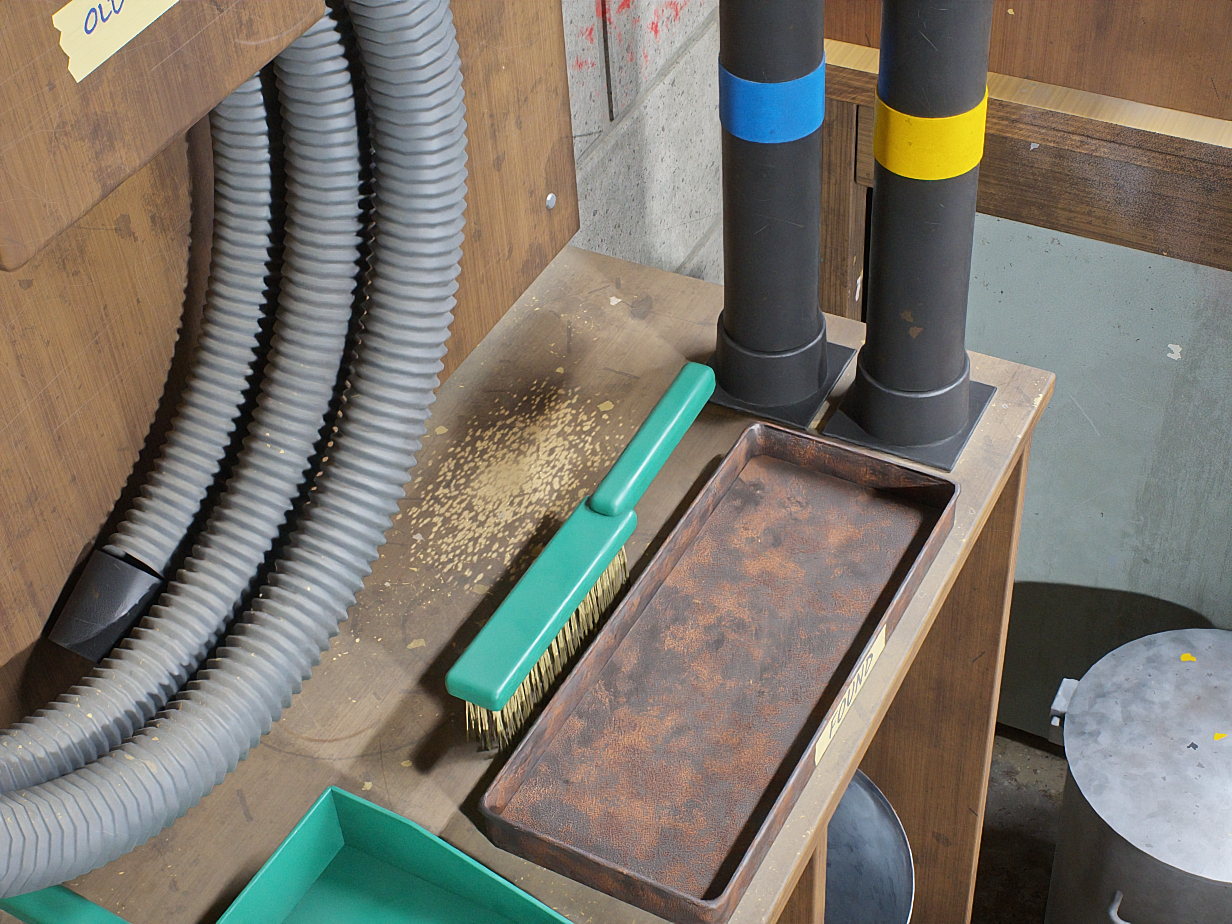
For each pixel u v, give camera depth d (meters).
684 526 1.132
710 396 1.252
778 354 1.215
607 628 1.067
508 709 1.027
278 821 1.015
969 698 1.473
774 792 1.007
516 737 1.049
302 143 0.871
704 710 1.052
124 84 0.605
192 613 0.908
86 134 0.596
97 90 0.595
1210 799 1.577
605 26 1.369
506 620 1.032
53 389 0.895
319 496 0.911
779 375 1.224
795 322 1.206
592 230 1.440
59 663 0.958
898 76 1.039
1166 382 1.692
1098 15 1.463
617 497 1.090
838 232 1.695
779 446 1.195
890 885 1.573
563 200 1.335
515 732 1.045
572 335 1.314
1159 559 1.831
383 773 1.035
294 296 0.909
